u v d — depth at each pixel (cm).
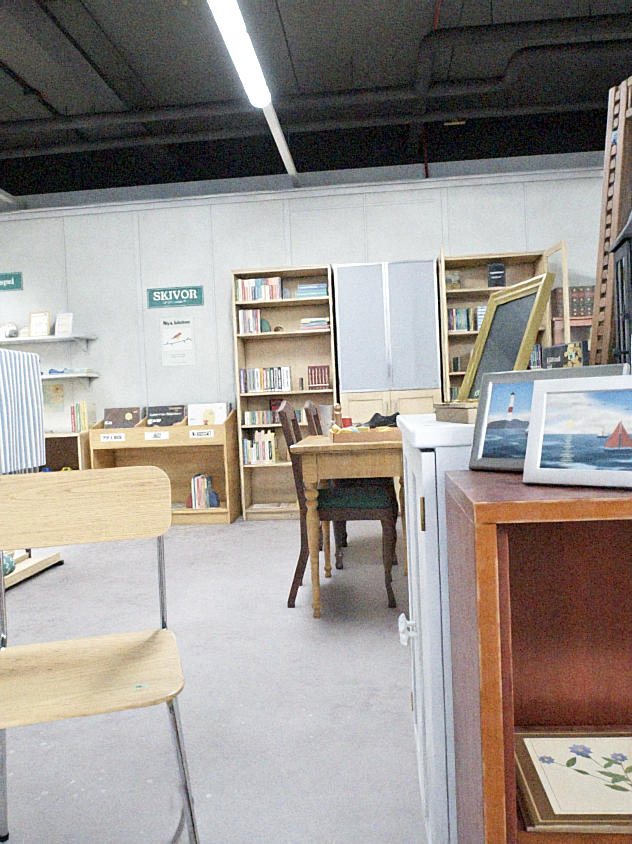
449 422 109.4
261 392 529.4
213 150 613.6
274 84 523.0
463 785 82.8
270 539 456.9
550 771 78.0
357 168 602.2
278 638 263.5
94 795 160.1
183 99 541.2
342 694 210.4
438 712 96.6
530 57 431.5
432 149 595.6
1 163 632.6
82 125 502.4
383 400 518.3
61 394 578.0
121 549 445.5
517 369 136.6
